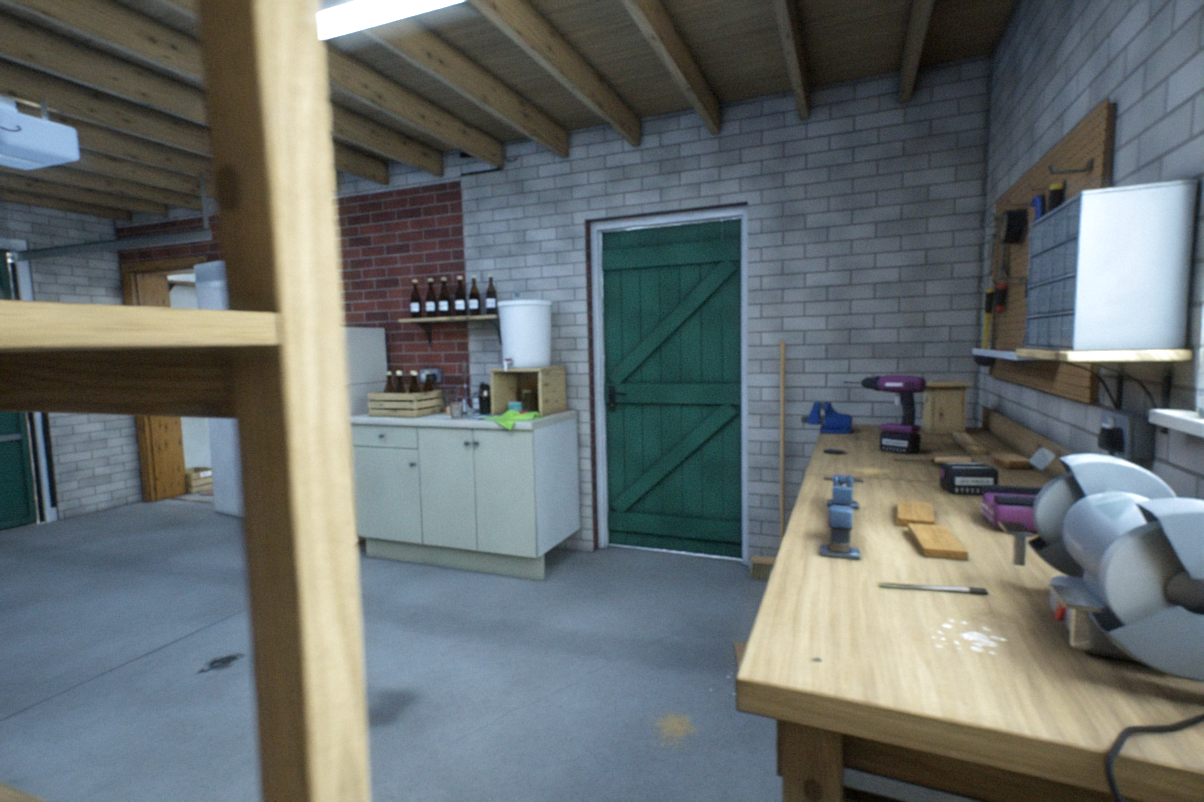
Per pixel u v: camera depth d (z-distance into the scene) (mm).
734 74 2932
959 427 2507
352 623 386
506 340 3546
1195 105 1134
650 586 3279
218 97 337
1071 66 1783
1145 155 1316
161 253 5109
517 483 3318
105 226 5230
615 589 3250
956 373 2982
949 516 1389
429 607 3089
